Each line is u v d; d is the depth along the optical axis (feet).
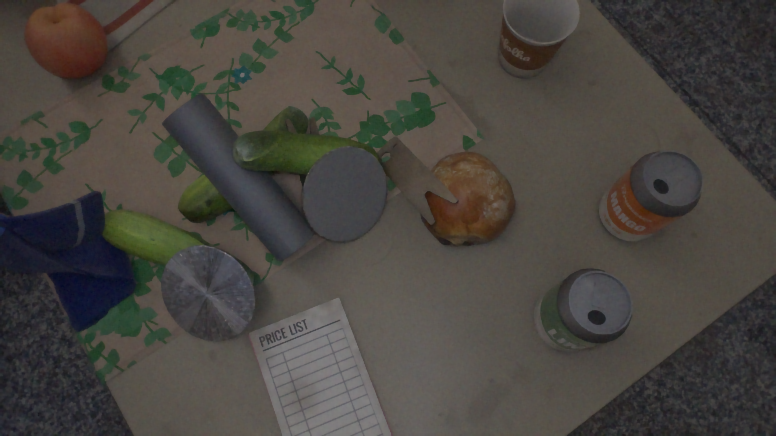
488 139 2.249
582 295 1.707
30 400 4.277
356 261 2.106
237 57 2.345
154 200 2.164
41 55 2.113
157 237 1.974
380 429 1.928
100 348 2.002
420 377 1.989
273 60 2.342
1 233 1.669
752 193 2.191
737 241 2.136
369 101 2.291
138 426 1.938
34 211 2.147
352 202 2.066
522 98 2.301
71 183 2.182
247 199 1.908
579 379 1.990
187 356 2.005
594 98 2.303
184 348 2.013
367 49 2.359
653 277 2.095
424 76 2.325
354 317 2.047
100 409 4.262
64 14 2.132
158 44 2.363
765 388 4.332
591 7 2.426
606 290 1.708
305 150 1.934
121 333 2.024
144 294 2.062
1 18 2.393
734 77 5.091
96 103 2.281
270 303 2.060
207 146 1.858
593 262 2.110
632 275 2.097
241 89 2.303
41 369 4.341
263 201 1.918
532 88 2.315
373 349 2.015
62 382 4.315
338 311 2.041
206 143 1.856
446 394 1.973
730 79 5.085
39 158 2.212
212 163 1.874
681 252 2.123
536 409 1.961
